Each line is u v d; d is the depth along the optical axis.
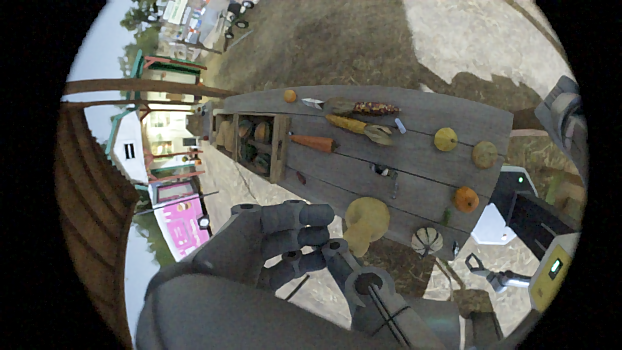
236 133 0.855
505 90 0.498
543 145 0.356
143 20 7.122
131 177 2.292
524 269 0.398
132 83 0.528
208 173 4.171
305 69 1.400
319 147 0.556
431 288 0.945
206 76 3.540
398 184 0.442
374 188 0.513
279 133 0.658
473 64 0.598
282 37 1.516
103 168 1.216
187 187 5.245
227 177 3.046
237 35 2.201
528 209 0.304
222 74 2.698
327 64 1.249
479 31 0.483
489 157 0.271
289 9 1.381
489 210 0.529
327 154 0.605
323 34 1.205
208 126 1.536
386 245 1.188
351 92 0.504
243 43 2.072
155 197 3.830
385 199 0.494
